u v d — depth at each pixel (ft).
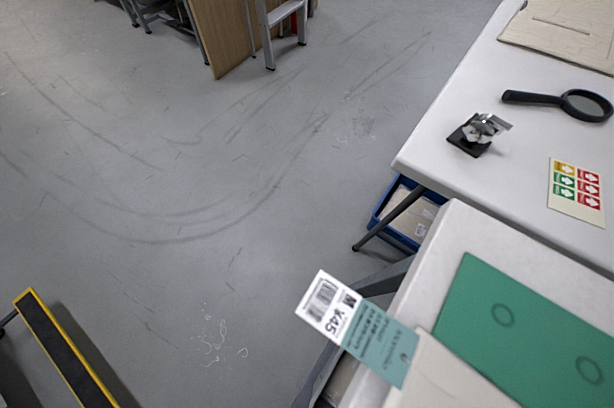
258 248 3.533
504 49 1.747
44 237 3.671
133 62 5.748
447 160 1.285
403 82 5.239
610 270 1.018
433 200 3.609
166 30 6.398
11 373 2.860
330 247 3.522
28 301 2.785
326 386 2.308
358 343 0.689
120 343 2.988
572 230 1.089
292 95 5.100
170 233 3.667
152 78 5.449
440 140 1.352
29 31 6.489
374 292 1.935
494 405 0.637
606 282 0.801
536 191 1.187
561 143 1.327
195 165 4.269
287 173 4.155
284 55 5.780
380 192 3.946
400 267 1.392
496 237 0.881
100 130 4.711
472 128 1.232
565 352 0.697
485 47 1.762
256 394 2.727
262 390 2.743
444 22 6.356
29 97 5.211
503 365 0.685
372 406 0.660
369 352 0.678
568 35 1.789
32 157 4.418
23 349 2.975
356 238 3.580
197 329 3.047
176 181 4.115
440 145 1.335
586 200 1.155
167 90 5.244
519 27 1.856
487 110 1.457
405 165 1.303
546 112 1.441
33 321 2.684
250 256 3.478
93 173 4.224
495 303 0.762
